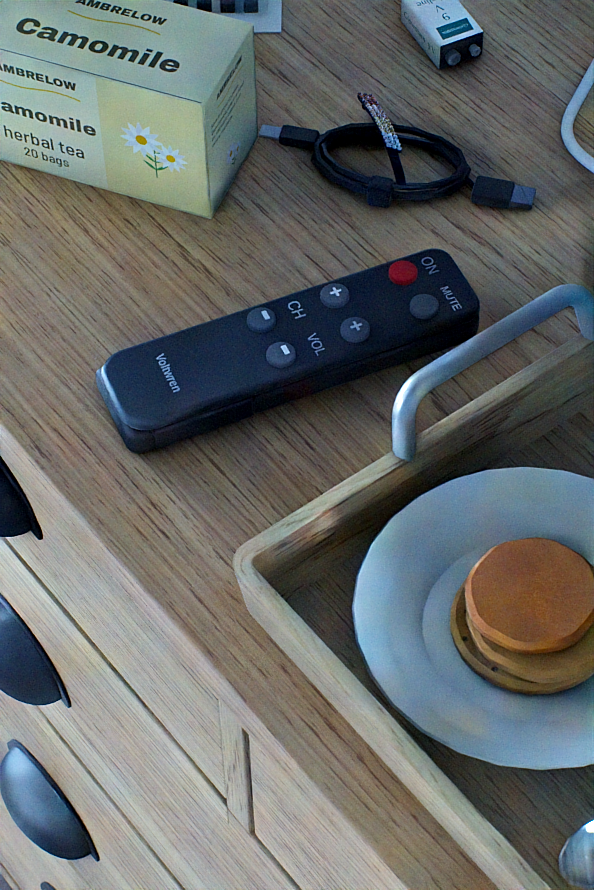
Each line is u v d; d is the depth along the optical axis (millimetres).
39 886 1582
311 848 975
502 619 885
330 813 880
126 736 1149
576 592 893
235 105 1057
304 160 1098
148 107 1029
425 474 951
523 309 944
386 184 1069
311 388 997
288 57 1145
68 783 1325
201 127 1026
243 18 1162
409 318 1004
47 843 1357
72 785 1319
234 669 912
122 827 1257
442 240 1062
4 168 1097
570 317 1030
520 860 817
